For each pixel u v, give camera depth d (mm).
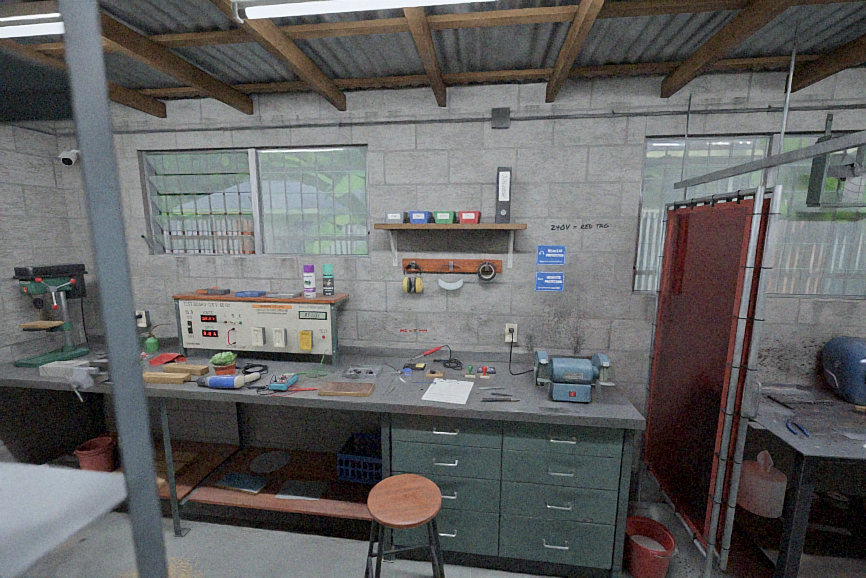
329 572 1914
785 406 1893
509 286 2332
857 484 2242
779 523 1935
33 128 2431
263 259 2522
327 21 1540
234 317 2337
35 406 2498
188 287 2629
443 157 2263
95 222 361
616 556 1802
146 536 425
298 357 2466
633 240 2195
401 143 2283
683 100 2048
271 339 2327
